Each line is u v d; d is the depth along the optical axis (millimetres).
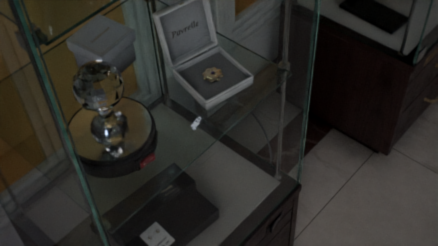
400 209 1510
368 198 1538
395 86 1391
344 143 1665
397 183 1565
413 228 1471
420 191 1544
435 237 1452
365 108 1511
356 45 1400
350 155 1635
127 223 1011
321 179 1586
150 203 1036
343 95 1541
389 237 1458
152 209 1027
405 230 1469
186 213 1051
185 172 1078
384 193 1545
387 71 1380
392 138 1509
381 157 1625
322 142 1671
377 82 1425
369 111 1507
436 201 1521
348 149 1650
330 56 1486
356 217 1501
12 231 1211
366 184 1567
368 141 1582
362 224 1486
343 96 1543
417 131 1681
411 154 1627
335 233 1473
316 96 1622
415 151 1633
